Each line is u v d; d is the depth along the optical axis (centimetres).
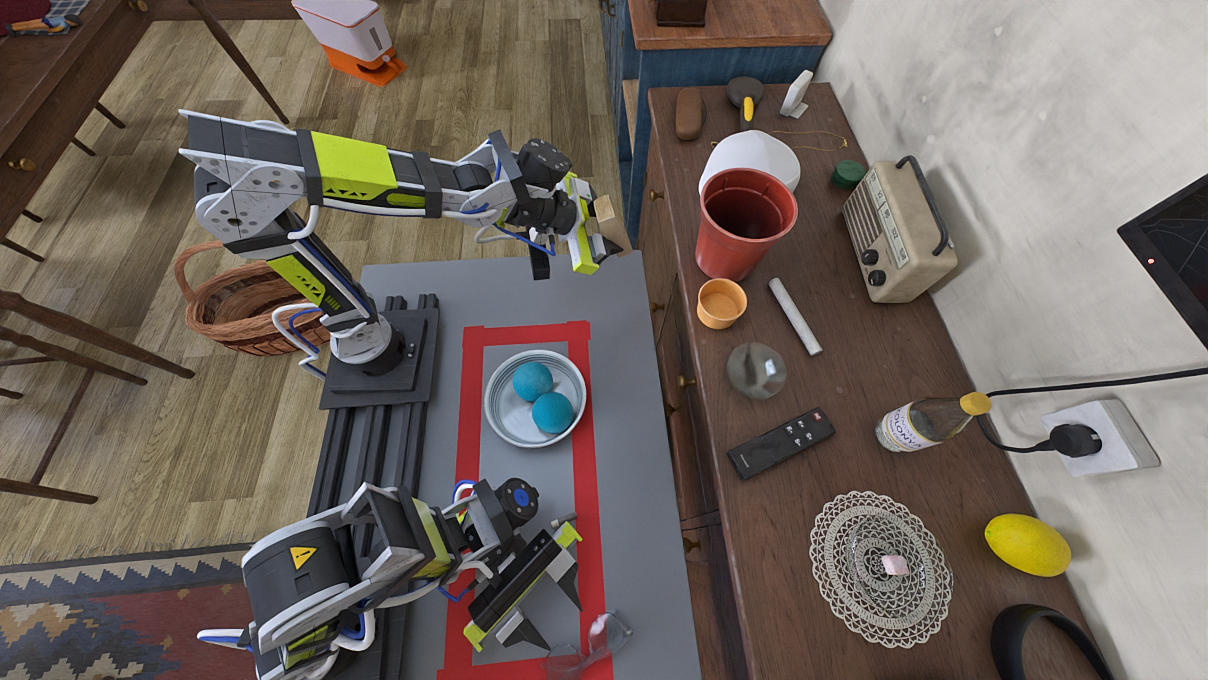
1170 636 53.1
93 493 138.7
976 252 75.3
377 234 187.1
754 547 64.4
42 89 114.4
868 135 101.1
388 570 35.1
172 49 239.9
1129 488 56.0
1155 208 45.4
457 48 247.4
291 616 30.5
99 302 169.1
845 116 109.3
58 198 191.4
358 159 47.4
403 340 79.2
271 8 249.5
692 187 96.6
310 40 247.0
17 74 114.9
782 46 113.5
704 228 76.9
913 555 64.4
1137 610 56.1
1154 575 54.2
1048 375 64.9
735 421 72.9
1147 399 53.7
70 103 123.5
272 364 159.4
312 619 33.1
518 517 57.5
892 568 61.2
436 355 84.2
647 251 144.2
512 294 90.9
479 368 83.2
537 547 56.1
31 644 120.9
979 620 61.1
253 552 32.2
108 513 136.2
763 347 79.2
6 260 176.5
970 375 78.0
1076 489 62.1
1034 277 66.0
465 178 55.1
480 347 85.2
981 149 73.3
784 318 82.1
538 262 68.3
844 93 109.2
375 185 46.8
